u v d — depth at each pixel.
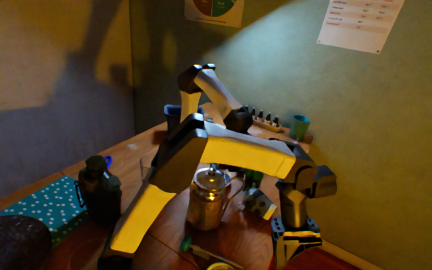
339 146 1.369
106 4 1.625
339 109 1.294
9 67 1.262
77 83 1.634
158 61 1.844
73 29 1.487
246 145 0.381
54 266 0.537
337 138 1.358
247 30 1.394
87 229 0.635
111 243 0.440
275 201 0.842
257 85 1.493
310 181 0.427
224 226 0.709
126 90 2.061
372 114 1.219
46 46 1.384
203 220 0.652
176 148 0.350
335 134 1.355
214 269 0.570
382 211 1.379
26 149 1.481
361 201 1.422
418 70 1.059
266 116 1.542
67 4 1.408
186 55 1.686
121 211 0.706
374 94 1.181
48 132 1.568
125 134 2.239
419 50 1.032
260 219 0.754
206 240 0.656
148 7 1.700
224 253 0.626
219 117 1.479
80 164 0.879
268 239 0.687
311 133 1.427
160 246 0.619
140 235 0.446
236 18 1.400
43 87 1.446
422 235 1.314
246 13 1.359
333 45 1.194
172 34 1.681
